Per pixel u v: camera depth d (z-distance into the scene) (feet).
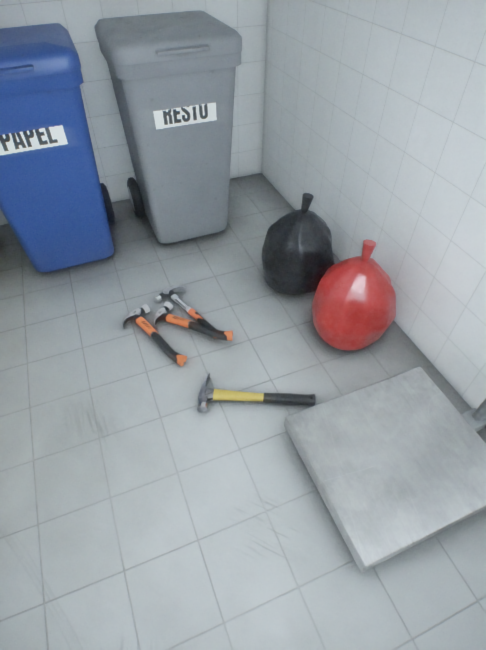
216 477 3.942
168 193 5.709
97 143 6.524
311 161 6.174
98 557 3.460
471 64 3.338
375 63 4.356
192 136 5.221
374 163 4.844
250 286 5.798
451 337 4.457
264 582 3.342
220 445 4.167
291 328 5.259
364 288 4.410
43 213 5.223
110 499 3.796
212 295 5.670
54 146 4.672
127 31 4.400
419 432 3.981
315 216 5.151
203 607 3.221
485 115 3.356
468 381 4.396
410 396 4.261
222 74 4.787
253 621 3.160
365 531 3.368
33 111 4.324
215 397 4.453
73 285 5.803
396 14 3.902
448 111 3.681
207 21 4.708
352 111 4.947
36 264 5.749
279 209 7.161
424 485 3.628
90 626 3.127
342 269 4.544
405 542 3.309
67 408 4.449
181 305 5.455
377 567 3.416
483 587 3.308
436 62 3.646
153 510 3.729
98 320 5.342
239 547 3.522
